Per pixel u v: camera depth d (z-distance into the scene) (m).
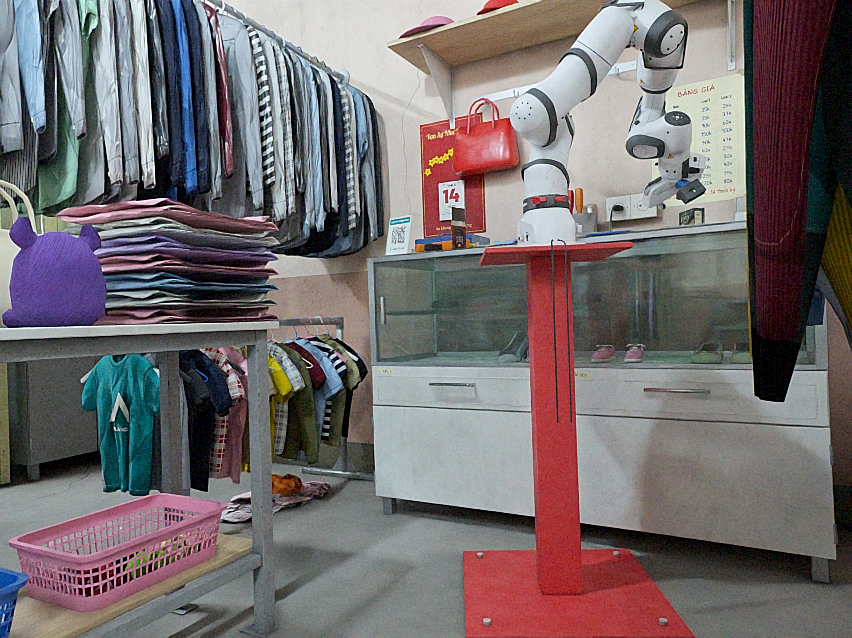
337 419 2.639
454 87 2.631
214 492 2.658
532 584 1.613
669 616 1.431
